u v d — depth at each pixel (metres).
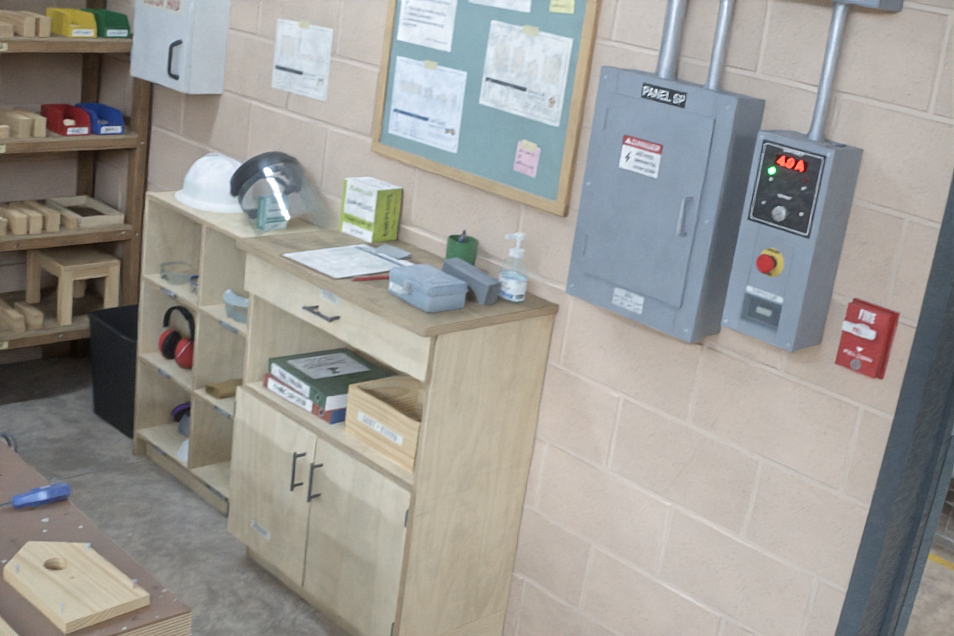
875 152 2.402
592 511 3.066
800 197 2.403
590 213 2.789
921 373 2.385
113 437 4.215
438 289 2.834
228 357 3.823
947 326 2.368
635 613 3.006
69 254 4.421
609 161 2.730
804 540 2.634
